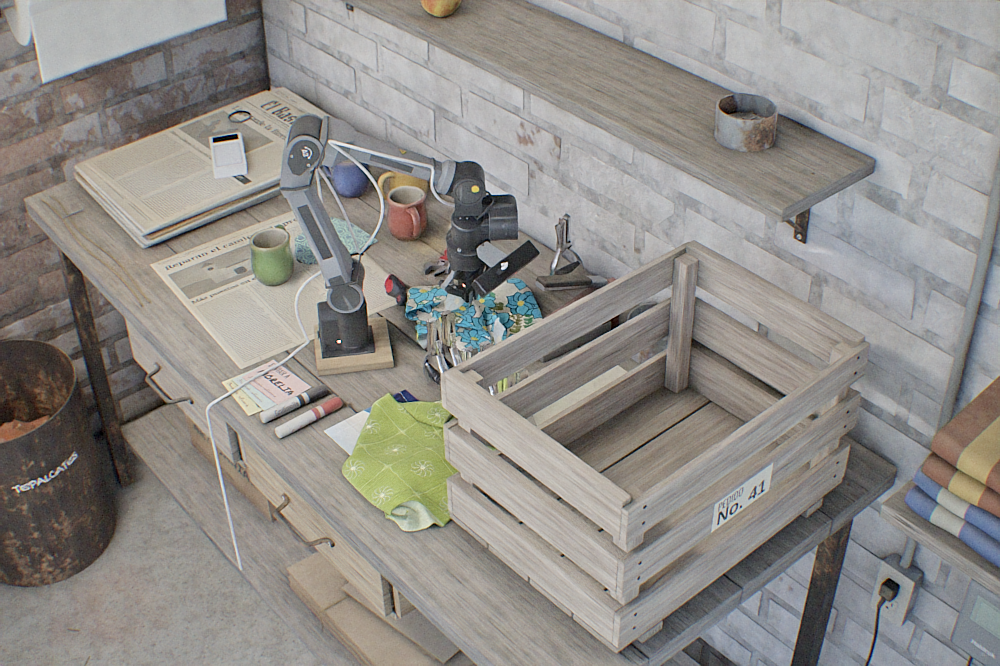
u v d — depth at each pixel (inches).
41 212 106.03
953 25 63.35
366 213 104.56
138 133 120.18
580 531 64.52
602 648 68.03
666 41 81.28
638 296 77.69
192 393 93.29
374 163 80.33
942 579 80.21
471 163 82.57
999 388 64.29
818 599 85.58
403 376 87.36
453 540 74.84
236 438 91.50
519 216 102.22
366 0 90.94
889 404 78.12
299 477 79.29
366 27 108.88
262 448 82.16
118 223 103.95
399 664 98.39
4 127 109.95
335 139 78.75
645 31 82.44
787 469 70.53
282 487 85.62
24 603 113.90
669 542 64.77
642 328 79.54
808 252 78.72
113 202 103.52
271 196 106.70
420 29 86.73
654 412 82.21
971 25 62.44
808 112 74.16
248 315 93.29
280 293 95.50
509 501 68.94
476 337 90.00
